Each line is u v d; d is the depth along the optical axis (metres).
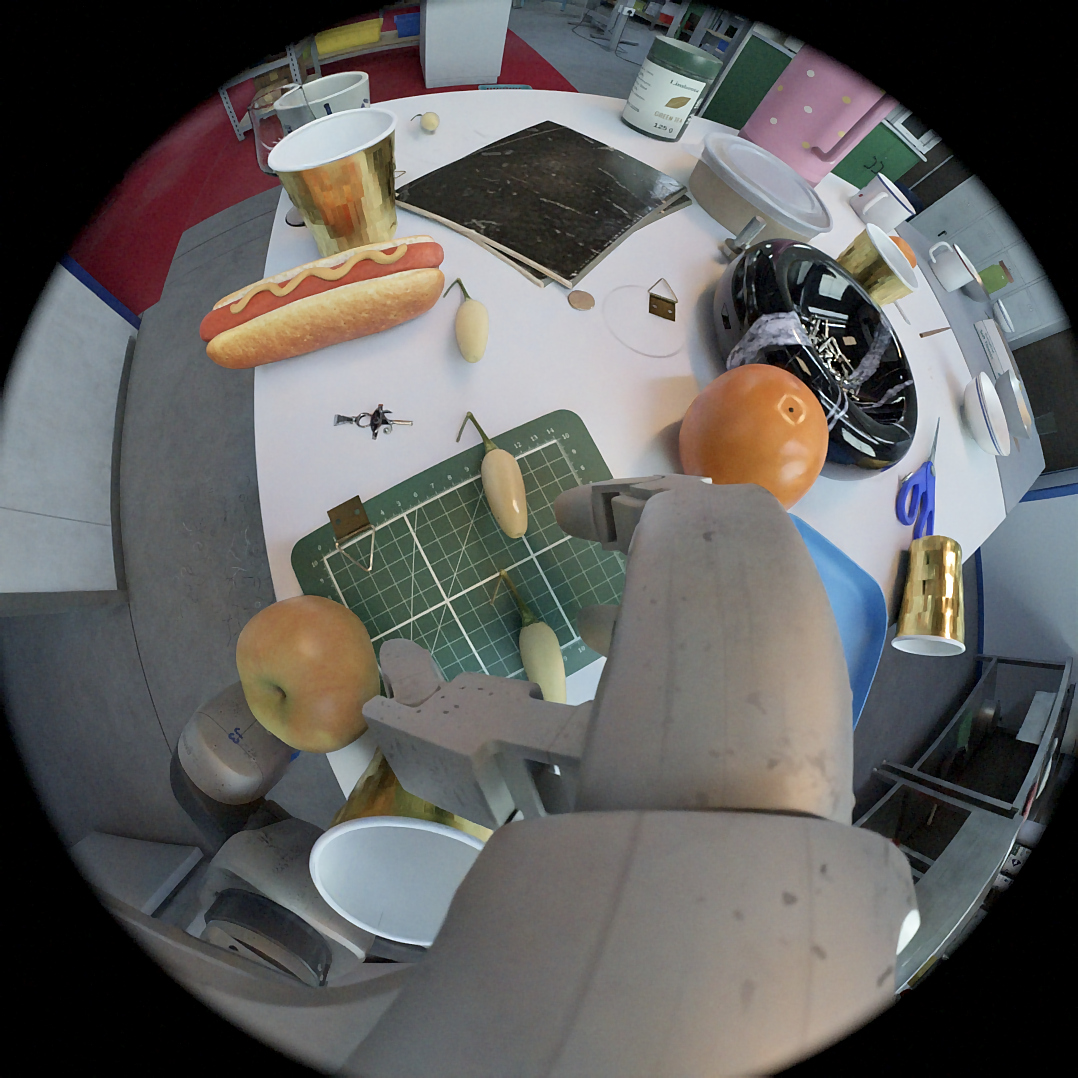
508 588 0.201
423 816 0.101
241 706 0.249
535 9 1.294
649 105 0.208
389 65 0.947
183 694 0.749
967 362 0.364
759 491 0.074
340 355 0.193
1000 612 1.245
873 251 0.180
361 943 0.153
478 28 0.617
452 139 0.213
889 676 1.189
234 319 0.140
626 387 0.222
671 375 0.228
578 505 0.156
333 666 0.127
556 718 0.066
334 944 0.142
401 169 0.204
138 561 0.738
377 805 0.103
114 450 0.692
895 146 0.689
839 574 0.240
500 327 0.210
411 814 0.100
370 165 0.122
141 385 0.744
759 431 0.146
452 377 0.204
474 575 0.198
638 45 1.393
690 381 0.230
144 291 0.724
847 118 0.140
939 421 0.287
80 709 0.614
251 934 0.104
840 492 0.251
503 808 0.067
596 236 0.217
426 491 0.196
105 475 0.653
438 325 0.204
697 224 0.247
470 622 0.196
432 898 0.121
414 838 0.156
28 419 0.292
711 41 0.776
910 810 0.991
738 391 0.153
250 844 0.162
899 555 0.265
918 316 0.325
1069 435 0.832
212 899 0.126
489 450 0.193
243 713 0.246
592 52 1.240
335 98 0.105
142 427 0.748
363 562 0.188
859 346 0.224
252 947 0.095
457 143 0.214
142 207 0.660
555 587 0.205
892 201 0.252
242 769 0.207
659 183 0.235
